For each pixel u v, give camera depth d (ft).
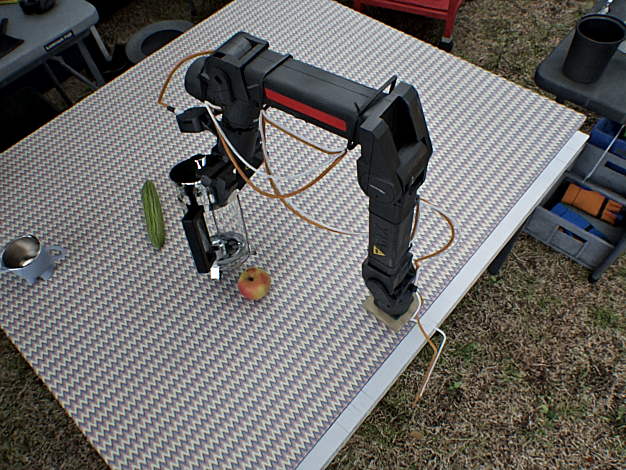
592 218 5.963
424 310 2.952
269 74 1.937
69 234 3.448
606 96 3.796
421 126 1.867
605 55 3.652
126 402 2.780
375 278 2.607
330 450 2.577
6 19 4.922
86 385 2.850
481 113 3.796
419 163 1.907
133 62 6.318
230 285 3.138
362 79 4.103
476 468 4.592
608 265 5.206
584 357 5.109
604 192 4.625
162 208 3.515
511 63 7.590
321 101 1.825
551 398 4.939
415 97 1.793
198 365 2.867
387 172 1.790
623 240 4.846
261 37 4.509
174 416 2.719
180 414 2.723
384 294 2.608
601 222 5.923
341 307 3.001
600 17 3.738
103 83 5.668
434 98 3.921
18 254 3.233
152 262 3.274
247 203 3.485
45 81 7.723
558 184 6.071
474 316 5.456
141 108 4.103
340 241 3.258
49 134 4.012
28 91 6.134
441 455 4.728
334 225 3.331
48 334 3.043
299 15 4.650
